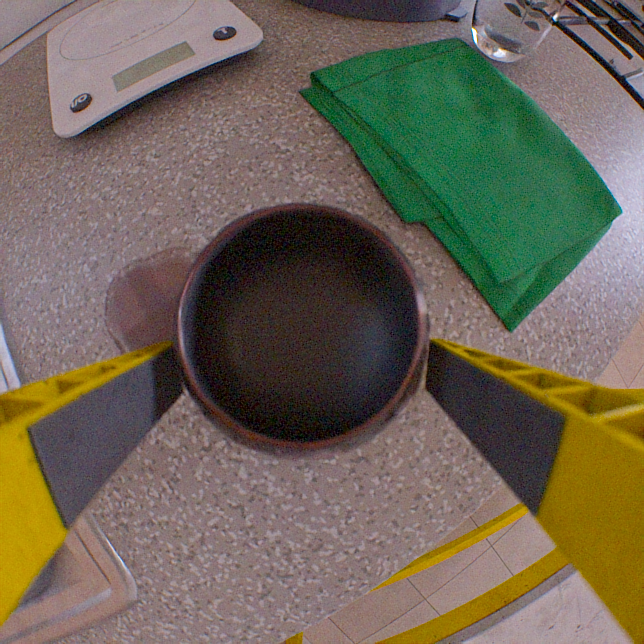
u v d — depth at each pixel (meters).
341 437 0.075
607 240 0.164
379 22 0.193
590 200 0.161
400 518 0.126
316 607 0.115
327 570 0.119
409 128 0.158
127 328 0.135
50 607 0.099
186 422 0.129
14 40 0.171
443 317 0.146
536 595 0.203
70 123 0.136
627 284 0.159
